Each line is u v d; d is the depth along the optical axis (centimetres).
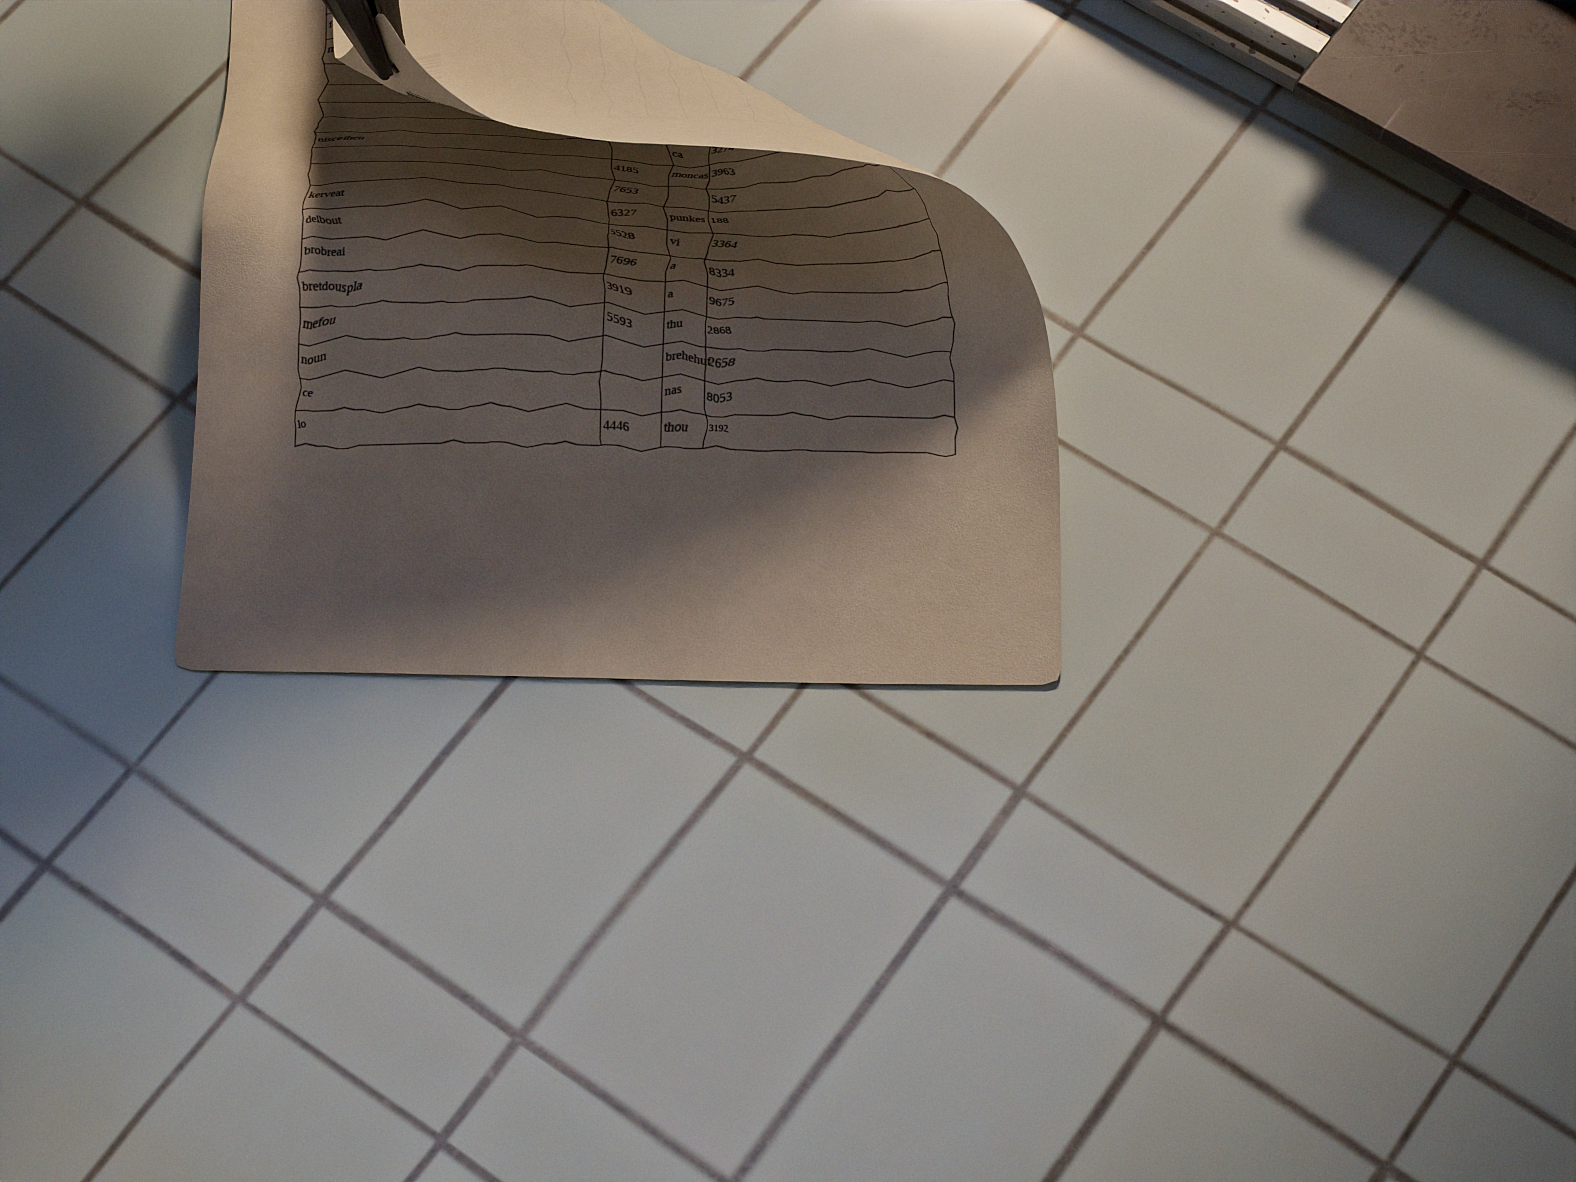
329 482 81.6
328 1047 75.4
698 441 81.3
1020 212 86.6
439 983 76.1
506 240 82.5
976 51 89.1
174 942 76.6
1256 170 87.2
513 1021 75.7
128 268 85.7
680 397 81.6
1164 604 80.9
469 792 78.5
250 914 77.0
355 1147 74.2
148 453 83.0
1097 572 81.4
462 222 82.7
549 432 81.3
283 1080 75.0
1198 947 76.6
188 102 88.3
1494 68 85.6
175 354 84.5
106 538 81.8
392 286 82.3
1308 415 83.6
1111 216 86.5
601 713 79.5
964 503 80.9
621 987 76.1
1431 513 82.2
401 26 78.0
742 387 81.7
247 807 78.3
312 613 80.5
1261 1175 73.9
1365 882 77.3
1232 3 87.4
